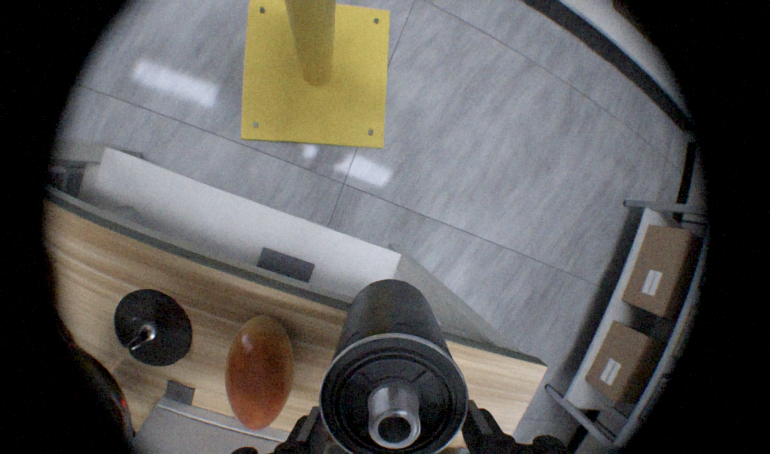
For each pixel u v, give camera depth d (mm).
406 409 129
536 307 1258
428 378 146
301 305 294
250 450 115
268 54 944
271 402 255
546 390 1313
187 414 273
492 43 1073
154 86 906
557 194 1201
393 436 133
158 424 244
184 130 943
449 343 327
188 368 283
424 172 1096
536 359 368
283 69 959
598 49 1151
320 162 1031
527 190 1175
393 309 180
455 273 1171
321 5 522
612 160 1230
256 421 255
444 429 144
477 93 1089
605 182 1238
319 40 660
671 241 1019
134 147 921
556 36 1111
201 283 275
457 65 1063
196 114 943
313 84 966
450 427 147
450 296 584
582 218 1239
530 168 1165
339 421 146
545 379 1327
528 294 1241
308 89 981
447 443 146
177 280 271
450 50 1051
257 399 248
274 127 980
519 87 1113
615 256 1302
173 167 953
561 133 1169
